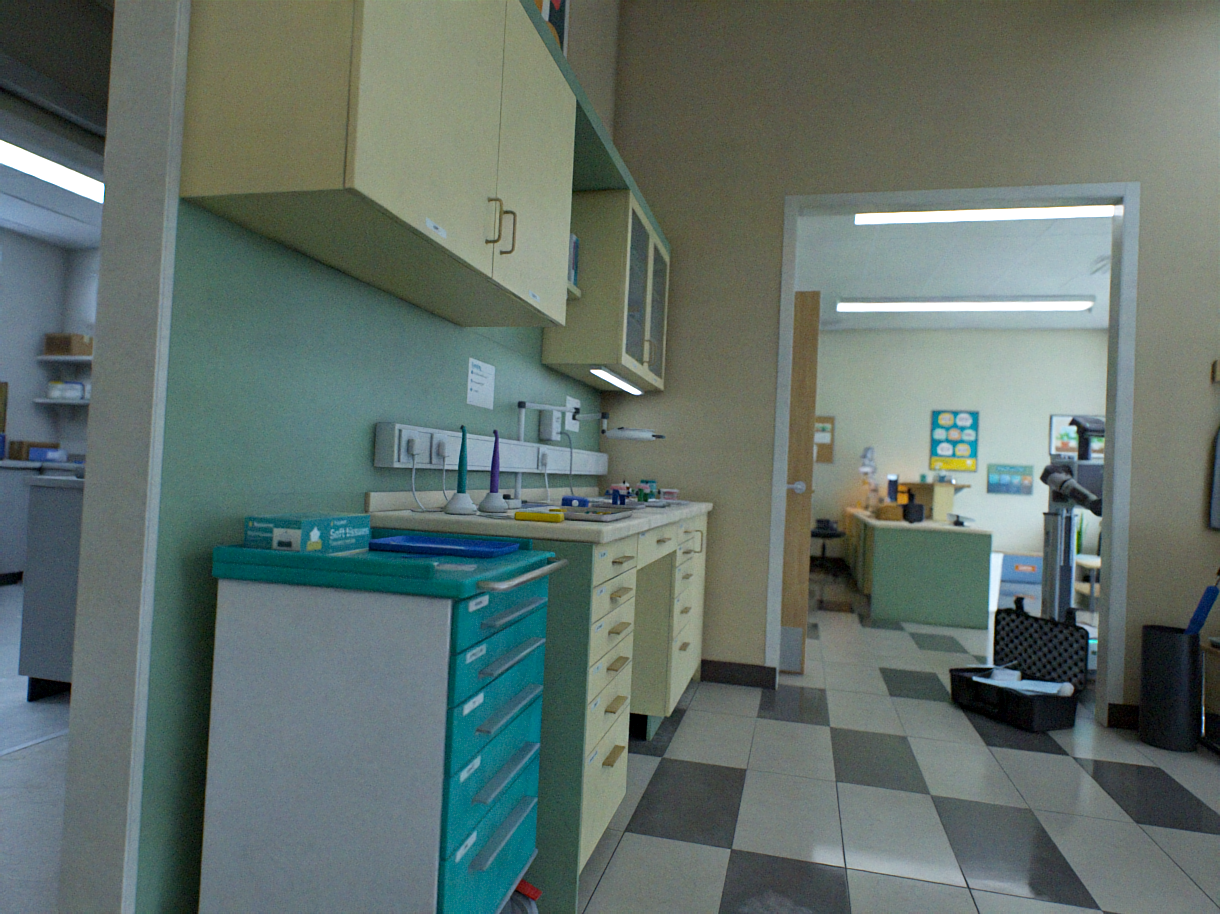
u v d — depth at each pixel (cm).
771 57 387.2
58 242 625.8
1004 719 340.9
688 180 395.5
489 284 181.1
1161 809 253.2
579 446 367.1
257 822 127.8
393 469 201.3
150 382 126.6
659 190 399.1
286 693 127.4
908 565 581.2
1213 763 300.3
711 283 390.9
